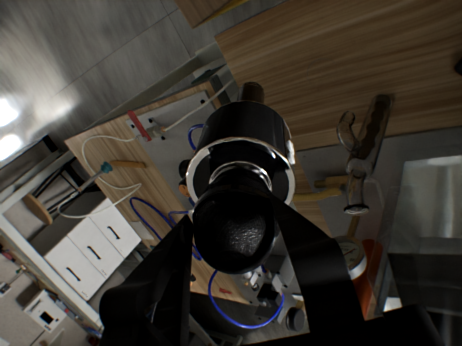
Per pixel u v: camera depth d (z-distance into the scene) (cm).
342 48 36.1
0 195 229.8
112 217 240.6
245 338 339.1
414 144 38.2
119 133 65.9
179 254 17.5
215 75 47.3
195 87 48.1
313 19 35.6
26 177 245.9
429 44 31.1
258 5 114.2
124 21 148.9
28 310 213.1
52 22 174.2
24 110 262.3
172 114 53.4
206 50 111.3
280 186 22.8
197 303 342.0
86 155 79.4
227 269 17.9
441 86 33.0
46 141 265.8
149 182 72.4
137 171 72.0
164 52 149.5
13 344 234.3
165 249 16.7
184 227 18.8
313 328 10.6
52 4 164.9
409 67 33.6
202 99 48.1
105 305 13.3
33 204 214.7
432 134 36.3
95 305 287.7
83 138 74.8
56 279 202.0
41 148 263.2
